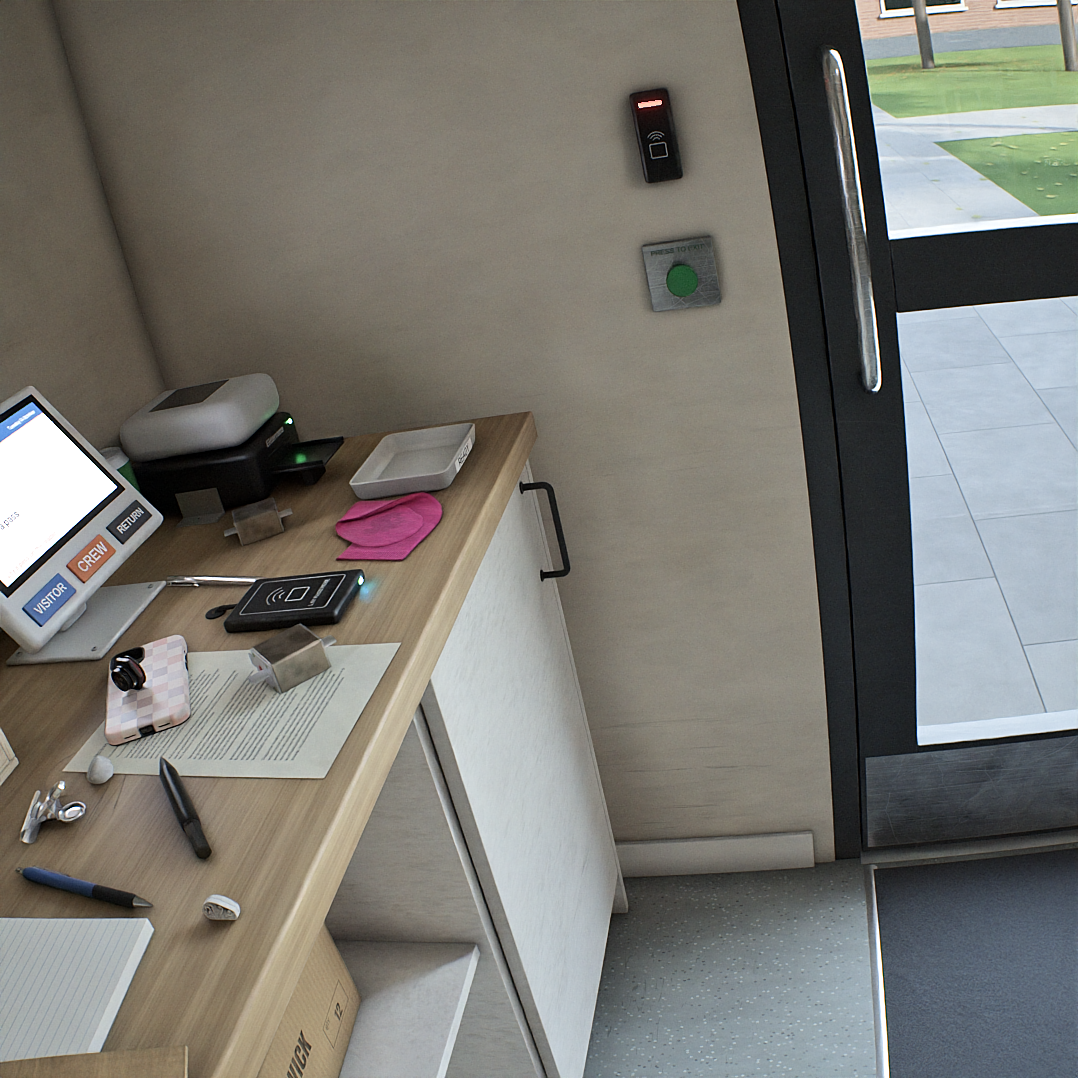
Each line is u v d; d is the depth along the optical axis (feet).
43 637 3.030
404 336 4.680
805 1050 4.619
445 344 4.665
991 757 5.194
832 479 4.640
